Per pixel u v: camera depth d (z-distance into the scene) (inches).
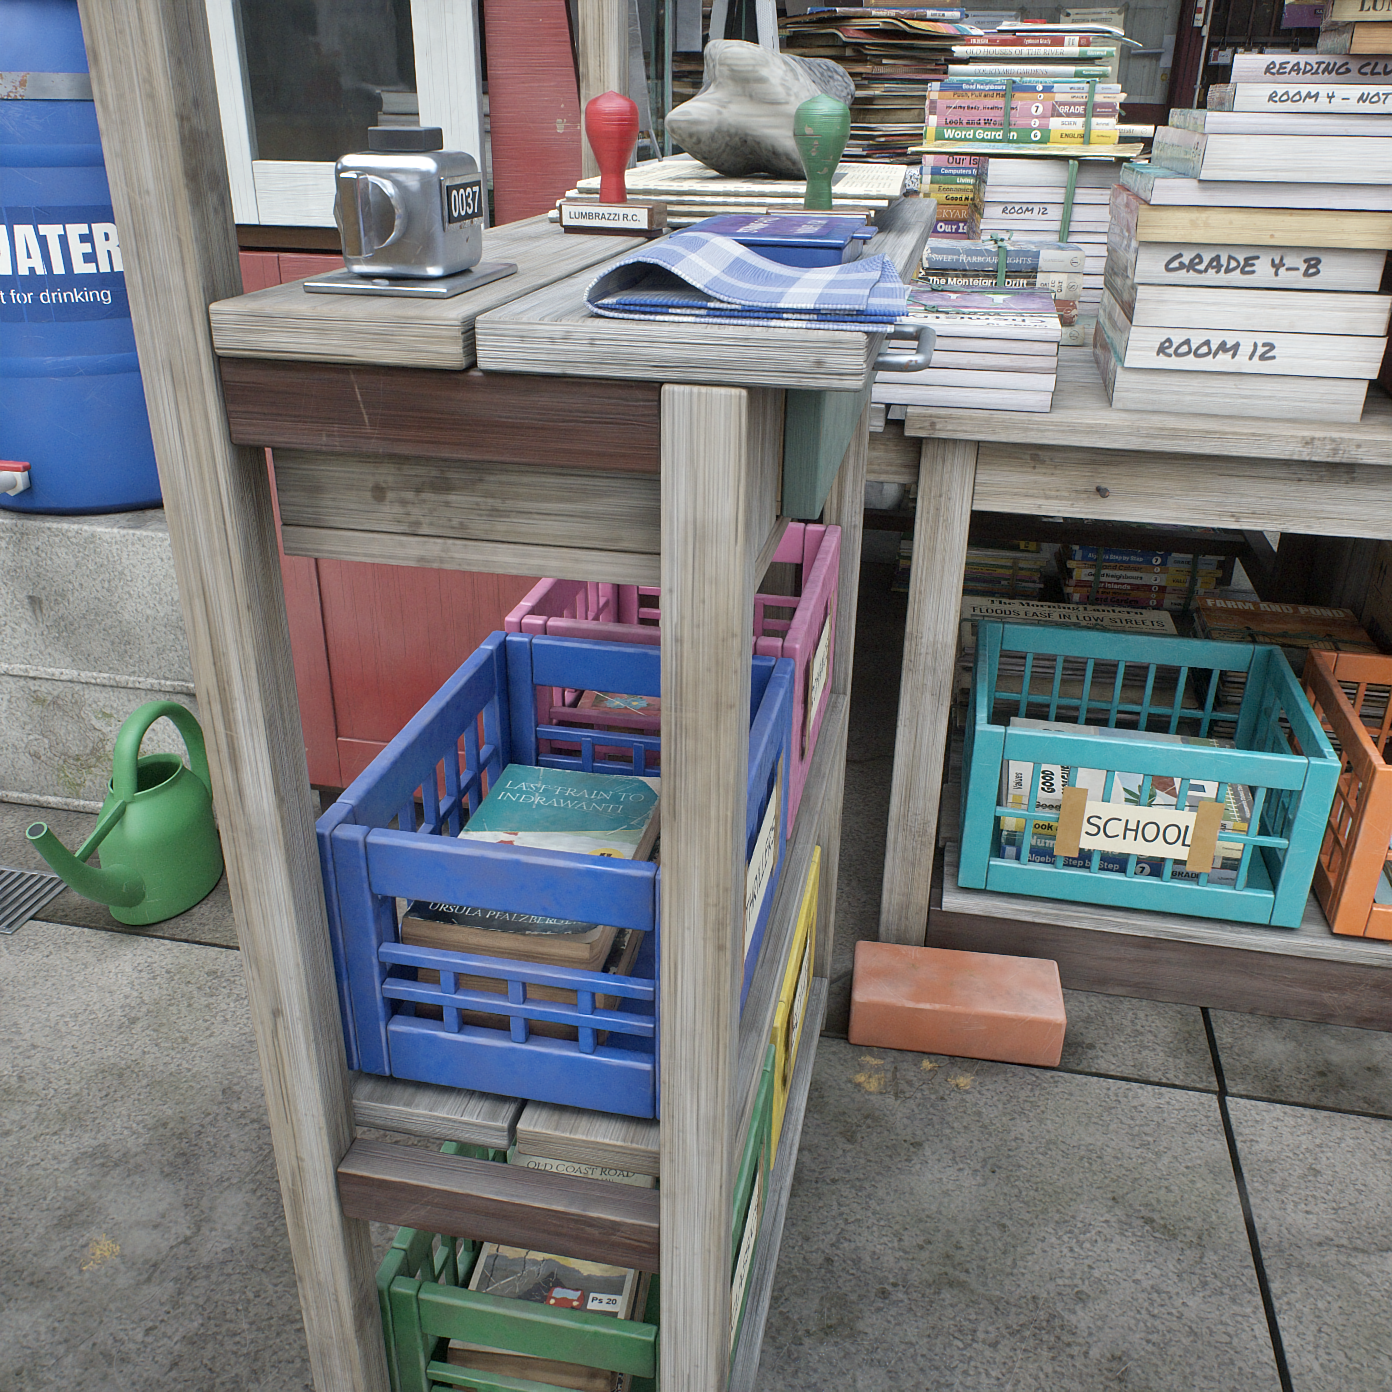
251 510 20.54
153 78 17.45
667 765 20.34
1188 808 52.94
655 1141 25.87
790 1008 42.68
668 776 20.42
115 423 58.78
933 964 51.89
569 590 38.74
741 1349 35.56
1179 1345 38.97
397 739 28.00
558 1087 26.01
